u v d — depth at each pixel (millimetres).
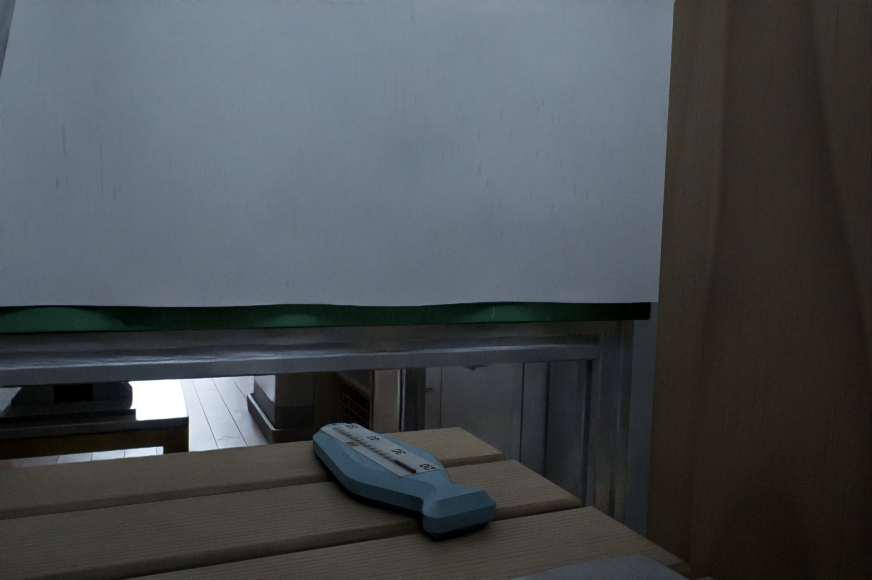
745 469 304
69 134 447
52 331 457
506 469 354
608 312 625
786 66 284
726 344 313
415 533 284
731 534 311
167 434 1133
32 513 289
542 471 1212
